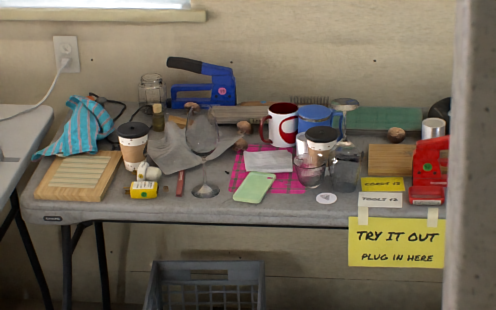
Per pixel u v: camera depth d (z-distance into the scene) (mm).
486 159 574
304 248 3778
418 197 2991
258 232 3771
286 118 3214
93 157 3201
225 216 2986
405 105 3517
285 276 3833
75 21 3515
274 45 3478
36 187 3107
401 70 3469
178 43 3510
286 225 2997
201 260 3639
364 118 3351
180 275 3659
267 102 3464
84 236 3851
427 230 2936
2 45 3577
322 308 3873
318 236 3752
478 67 553
